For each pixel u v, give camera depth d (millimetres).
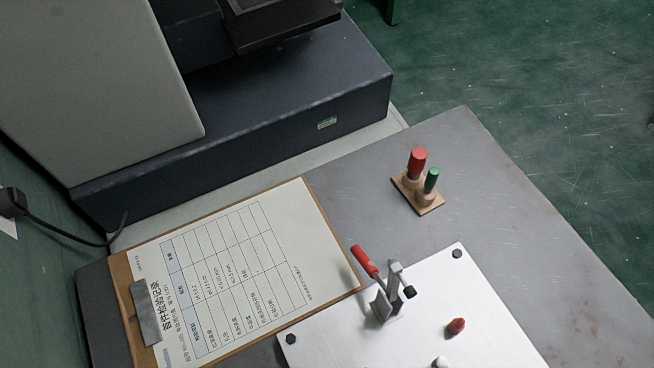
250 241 670
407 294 452
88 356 614
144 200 844
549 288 628
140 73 638
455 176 726
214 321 611
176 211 907
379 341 576
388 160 744
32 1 500
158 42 612
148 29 589
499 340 573
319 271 644
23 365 467
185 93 708
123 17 561
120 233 884
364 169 736
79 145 692
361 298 605
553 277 636
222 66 906
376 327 585
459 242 643
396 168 736
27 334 497
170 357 588
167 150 794
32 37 531
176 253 663
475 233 673
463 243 666
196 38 774
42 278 583
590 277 635
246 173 930
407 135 770
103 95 639
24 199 567
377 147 759
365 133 997
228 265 652
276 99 858
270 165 947
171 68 656
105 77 617
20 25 514
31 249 588
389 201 705
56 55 561
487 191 710
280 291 630
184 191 880
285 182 723
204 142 809
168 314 617
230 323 609
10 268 521
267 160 927
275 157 932
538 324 604
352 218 691
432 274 620
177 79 678
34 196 667
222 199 919
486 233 673
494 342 572
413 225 682
